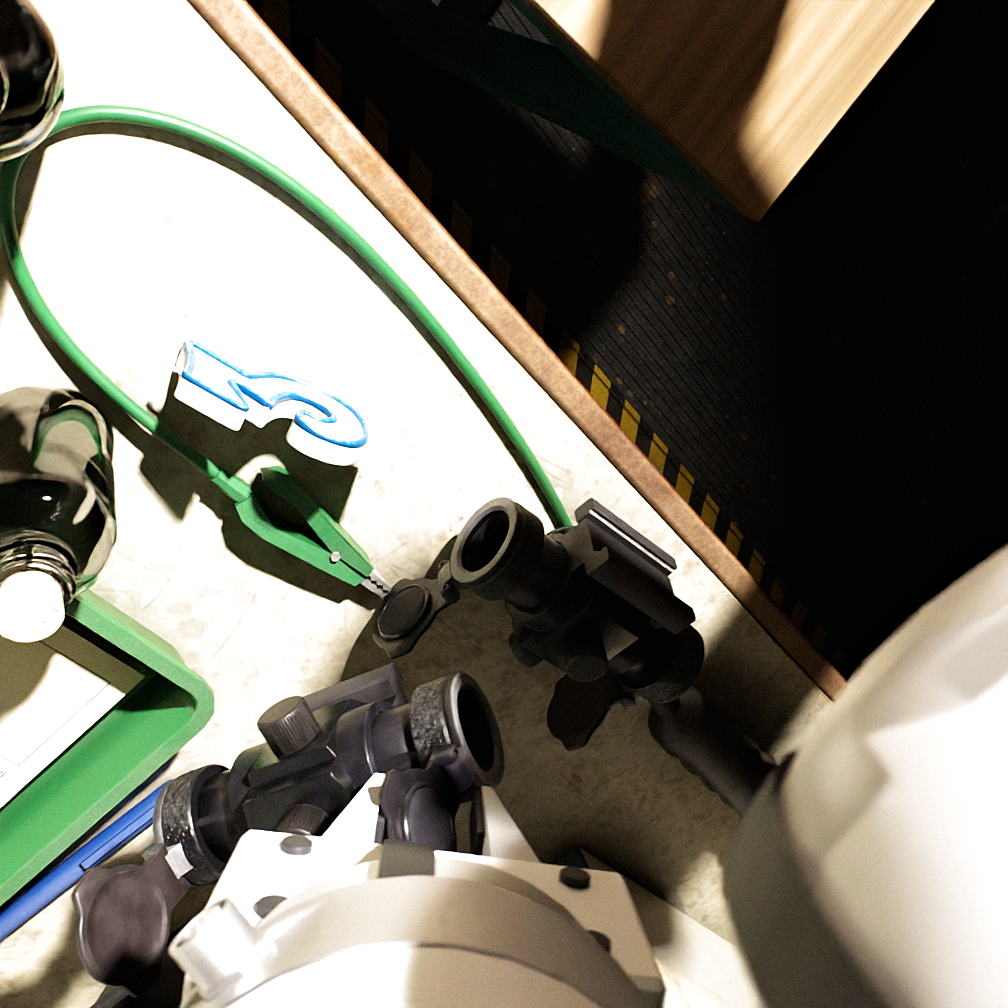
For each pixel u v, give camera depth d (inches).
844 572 68.21
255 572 14.79
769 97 20.12
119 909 11.37
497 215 49.26
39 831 14.73
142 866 11.75
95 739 15.09
